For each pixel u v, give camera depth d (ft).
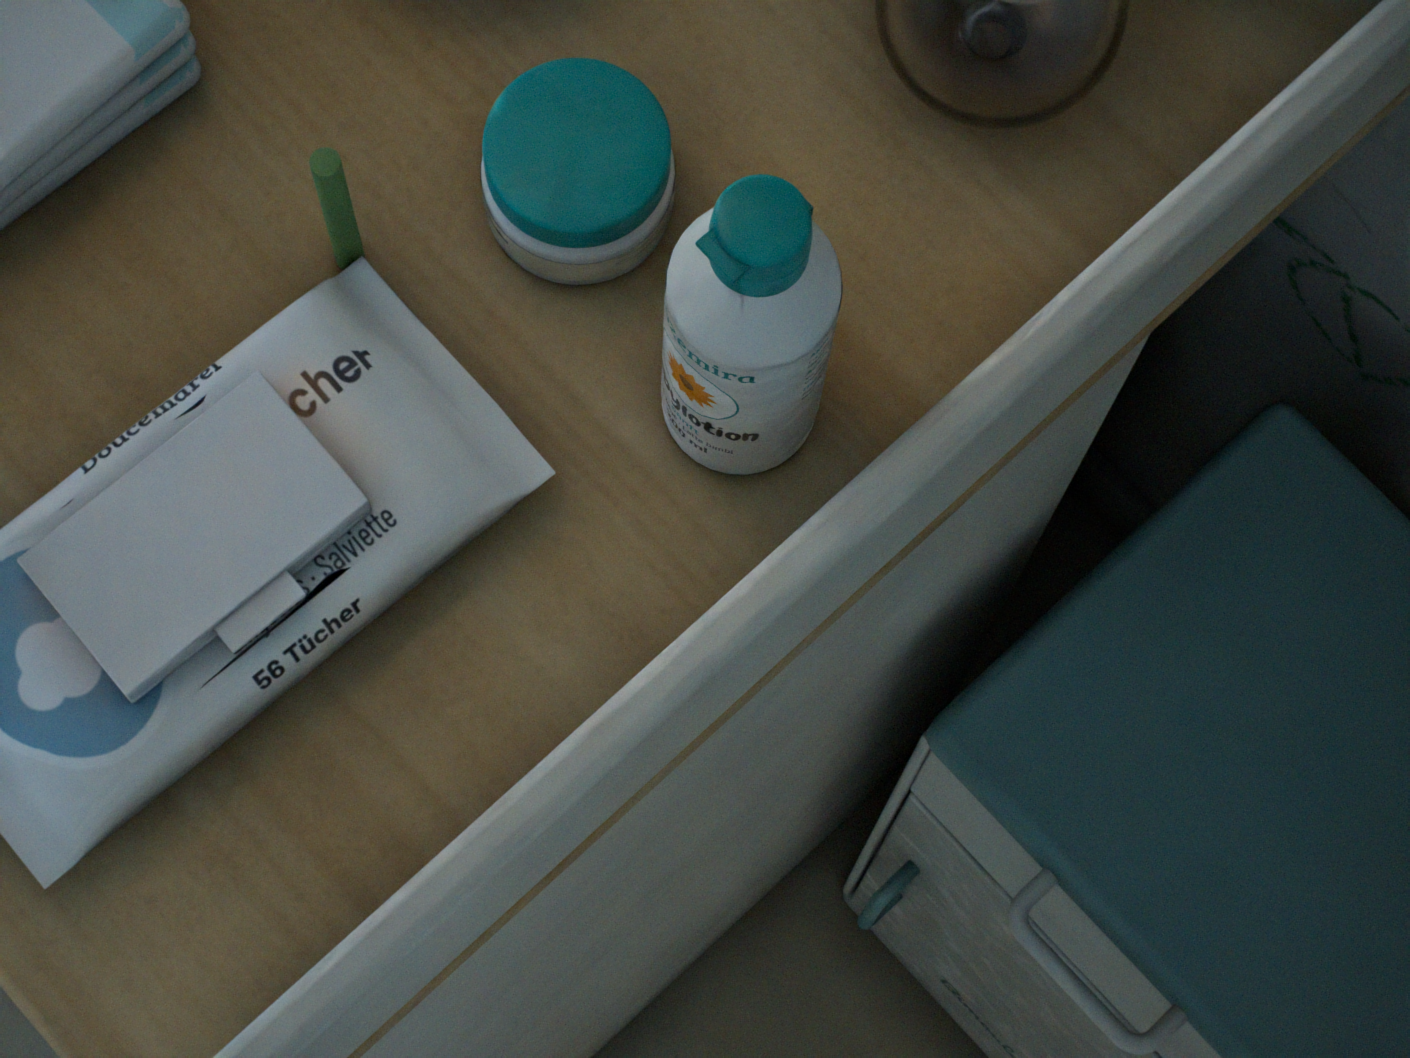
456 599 3.085
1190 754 4.224
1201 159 3.260
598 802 2.852
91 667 2.909
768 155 3.253
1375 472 5.061
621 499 3.123
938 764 4.362
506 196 3.054
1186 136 3.269
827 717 4.222
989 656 6.191
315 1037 2.669
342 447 2.986
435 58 3.283
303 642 2.943
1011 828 4.215
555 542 3.107
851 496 2.828
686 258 2.752
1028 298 3.204
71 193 3.224
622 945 4.563
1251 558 4.319
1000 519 3.918
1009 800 4.201
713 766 3.649
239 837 3.002
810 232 2.629
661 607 3.086
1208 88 3.288
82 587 2.889
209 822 3.006
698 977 5.968
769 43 3.296
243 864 2.993
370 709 3.046
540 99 3.089
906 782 4.647
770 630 2.824
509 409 3.153
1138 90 3.285
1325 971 4.128
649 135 3.078
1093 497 6.260
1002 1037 5.561
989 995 5.355
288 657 2.941
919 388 3.169
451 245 3.212
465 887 2.704
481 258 3.208
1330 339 4.827
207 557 2.901
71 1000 2.947
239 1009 2.947
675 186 3.239
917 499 2.886
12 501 3.111
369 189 3.232
